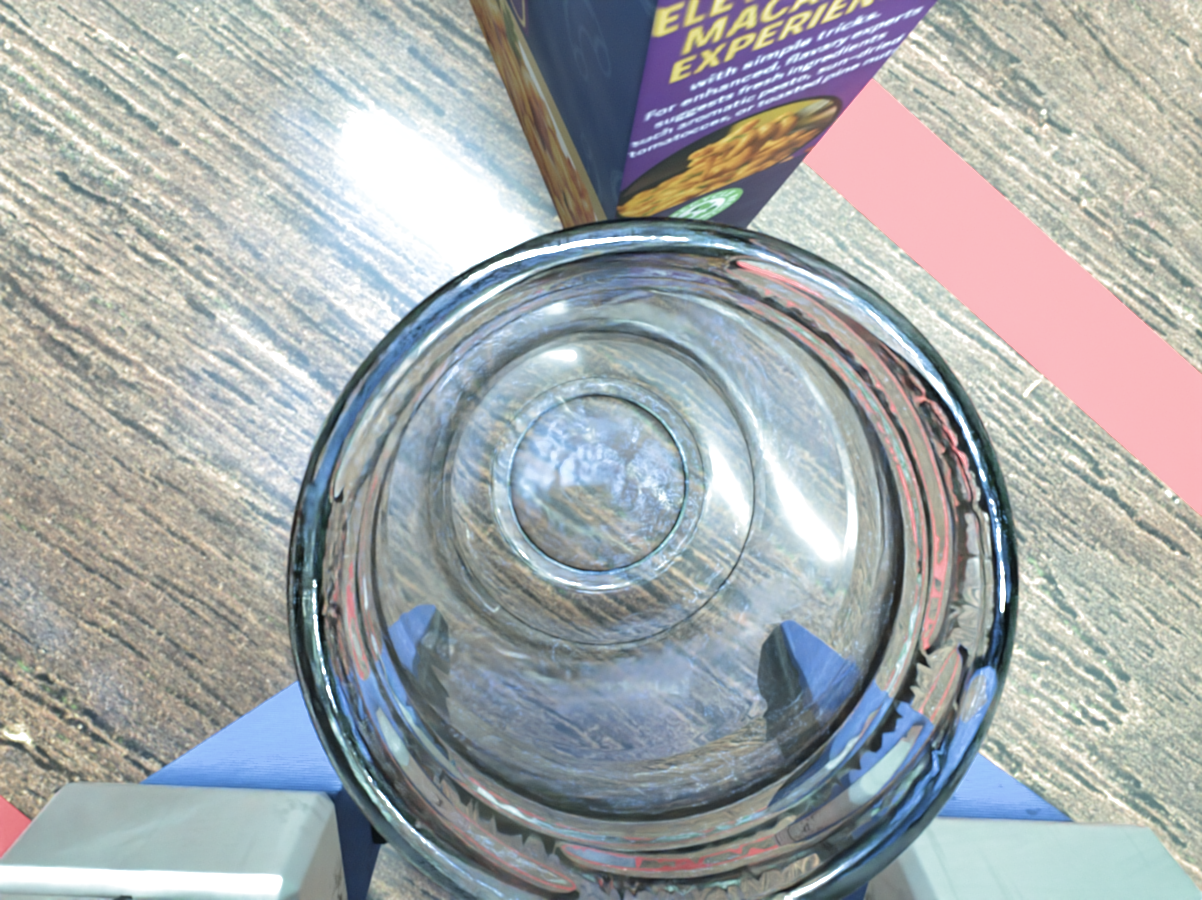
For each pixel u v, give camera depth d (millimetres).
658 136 80
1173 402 185
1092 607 184
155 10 175
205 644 175
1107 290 184
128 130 174
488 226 178
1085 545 184
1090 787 184
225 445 175
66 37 174
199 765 78
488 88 178
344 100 176
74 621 173
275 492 175
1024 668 183
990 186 183
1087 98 184
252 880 63
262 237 176
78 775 173
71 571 173
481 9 159
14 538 173
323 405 176
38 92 173
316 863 67
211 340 175
